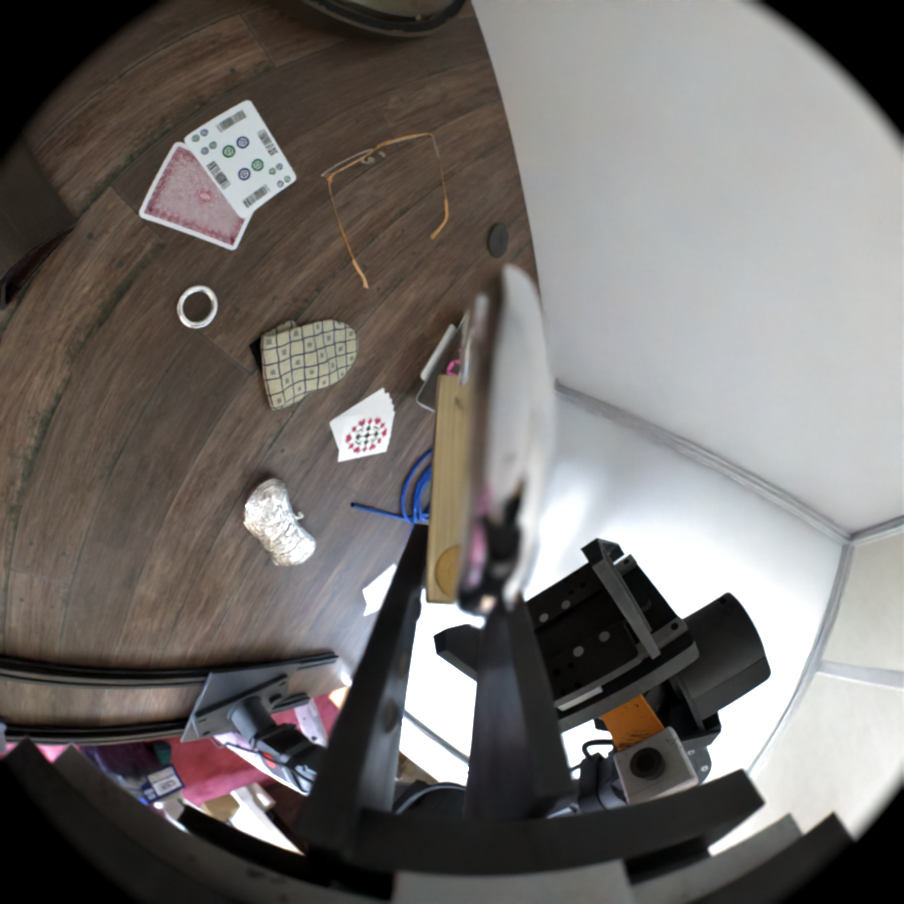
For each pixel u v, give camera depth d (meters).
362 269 0.303
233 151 0.142
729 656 0.138
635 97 0.203
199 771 1.225
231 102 0.113
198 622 0.297
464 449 0.069
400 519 0.585
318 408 0.344
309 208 0.222
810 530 0.567
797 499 0.590
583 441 0.876
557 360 0.838
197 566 0.279
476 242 0.419
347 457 0.414
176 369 0.199
